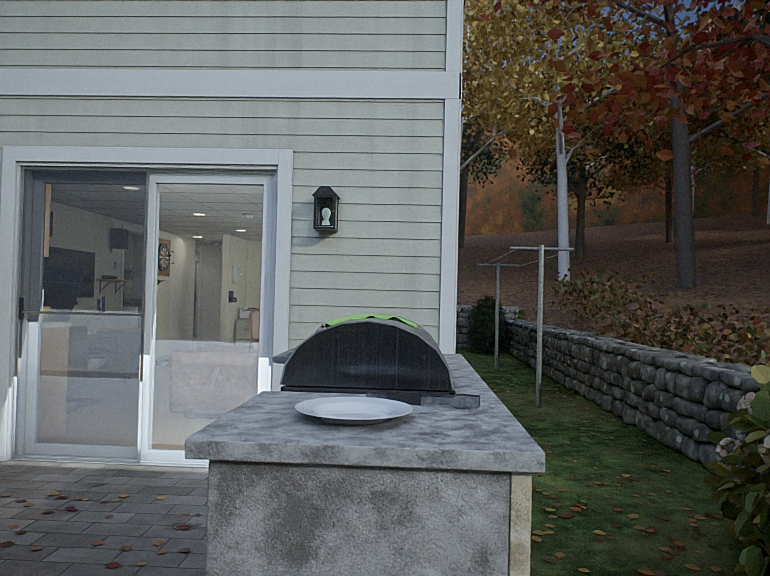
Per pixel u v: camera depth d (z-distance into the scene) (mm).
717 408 4308
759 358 8018
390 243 4007
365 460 1130
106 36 4129
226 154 4055
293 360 1753
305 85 4037
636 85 9284
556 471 4189
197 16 4099
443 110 4005
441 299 3970
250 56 4076
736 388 4084
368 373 1741
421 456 1125
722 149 11061
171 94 4081
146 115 4100
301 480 1155
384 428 1281
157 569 2558
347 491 1150
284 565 1154
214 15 4090
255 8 4079
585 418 6121
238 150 4056
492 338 12806
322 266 4024
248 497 1159
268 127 4060
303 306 4030
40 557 2644
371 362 1741
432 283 3987
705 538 3055
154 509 3260
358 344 1744
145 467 4030
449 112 3989
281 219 4029
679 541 2991
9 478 3726
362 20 4044
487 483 1138
